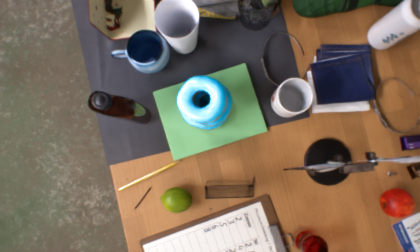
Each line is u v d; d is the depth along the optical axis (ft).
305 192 2.525
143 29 2.560
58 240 4.958
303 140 2.549
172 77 2.577
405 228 2.502
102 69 2.582
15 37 5.146
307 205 2.519
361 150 2.543
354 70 2.522
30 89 5.096
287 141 2.548
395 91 2.570
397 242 2.501
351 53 2.552
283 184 2.529
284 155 2.542
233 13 2.563
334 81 2.516
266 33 2.597
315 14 2.496
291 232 2.507
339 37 2.597
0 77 5.108
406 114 2.559
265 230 2.495
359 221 2.511
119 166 2.540
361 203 2.519
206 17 2.606
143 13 2.565
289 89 2.531
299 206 2.518
